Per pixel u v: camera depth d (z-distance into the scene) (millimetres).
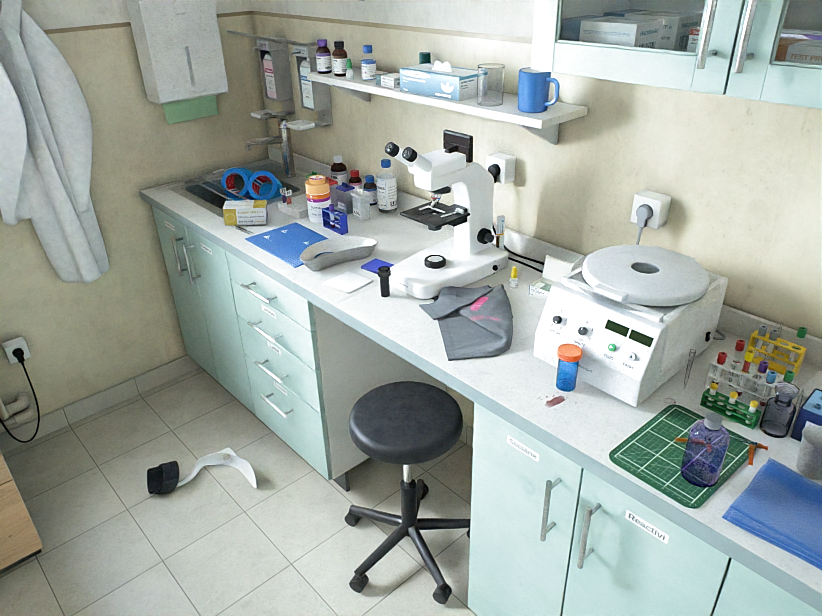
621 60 1151
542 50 1265
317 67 2118
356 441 1766
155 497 2322
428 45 1949
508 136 1842
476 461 1513
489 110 1613
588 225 1743
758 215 1400
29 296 2416
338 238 1975
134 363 2808
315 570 2034
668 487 1103
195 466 2422
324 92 2388
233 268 2195
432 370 1457
